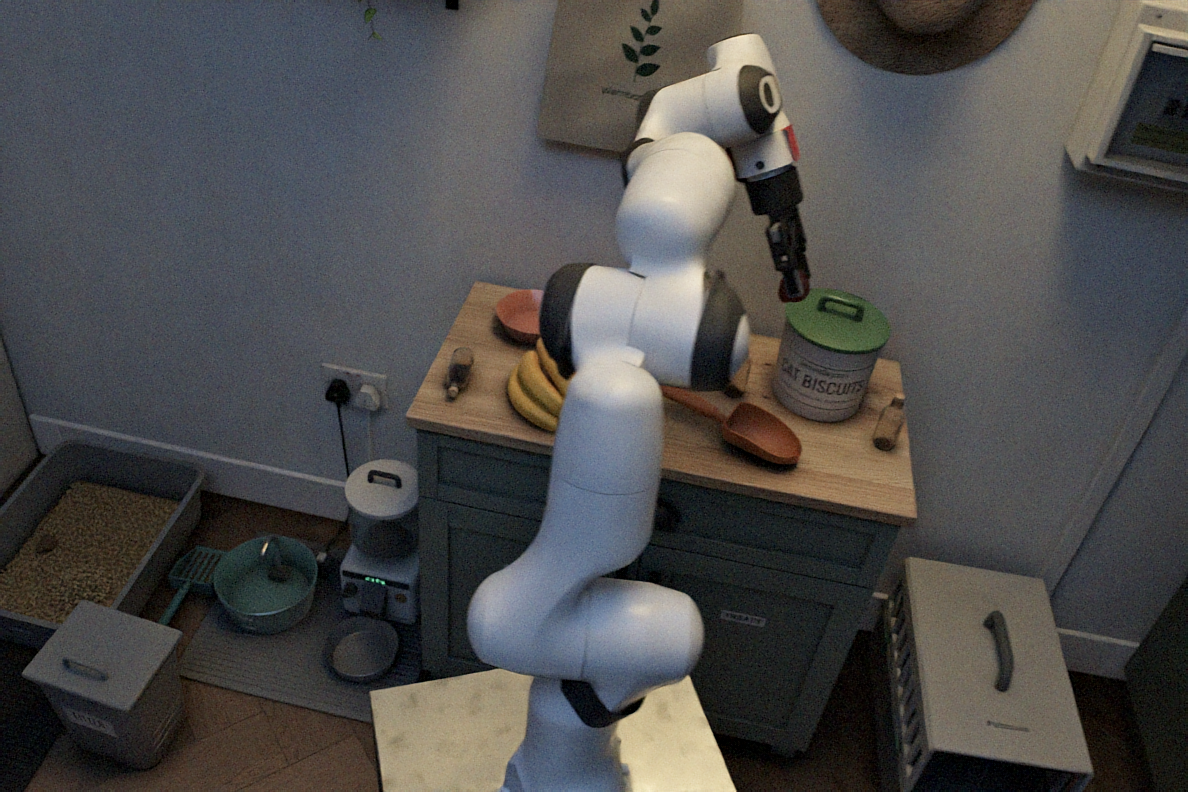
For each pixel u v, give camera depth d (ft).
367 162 5.844
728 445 5.167
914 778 5.761
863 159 5.294
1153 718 6.492
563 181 5.695
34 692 6.238
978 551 6.825
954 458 6.381
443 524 5.591
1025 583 6.637
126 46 5.652
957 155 5.184
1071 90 4.869
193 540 7.422
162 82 5.755
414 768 4.127
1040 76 4.858
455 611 6.089
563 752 3.630
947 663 6.038
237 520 7.630
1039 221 5.316
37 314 7.073
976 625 6.302
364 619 6.875
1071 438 6.124
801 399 5.345
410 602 6.820
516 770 3.879
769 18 4.939
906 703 6.713
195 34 5.534
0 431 7.392
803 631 5.638
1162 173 4.607
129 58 5.696
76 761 5.930
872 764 6.540
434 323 6.475
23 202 6.476
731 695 6.109
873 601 7.232
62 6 5.564
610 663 3.289
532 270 6.096
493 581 3.371
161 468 7.498
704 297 3.108
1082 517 6.380
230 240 6.364
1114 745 6.825
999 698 5.865
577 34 4.989
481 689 4.469
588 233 5.871
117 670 5.565
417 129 5.658
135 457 7.480
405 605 6.840
